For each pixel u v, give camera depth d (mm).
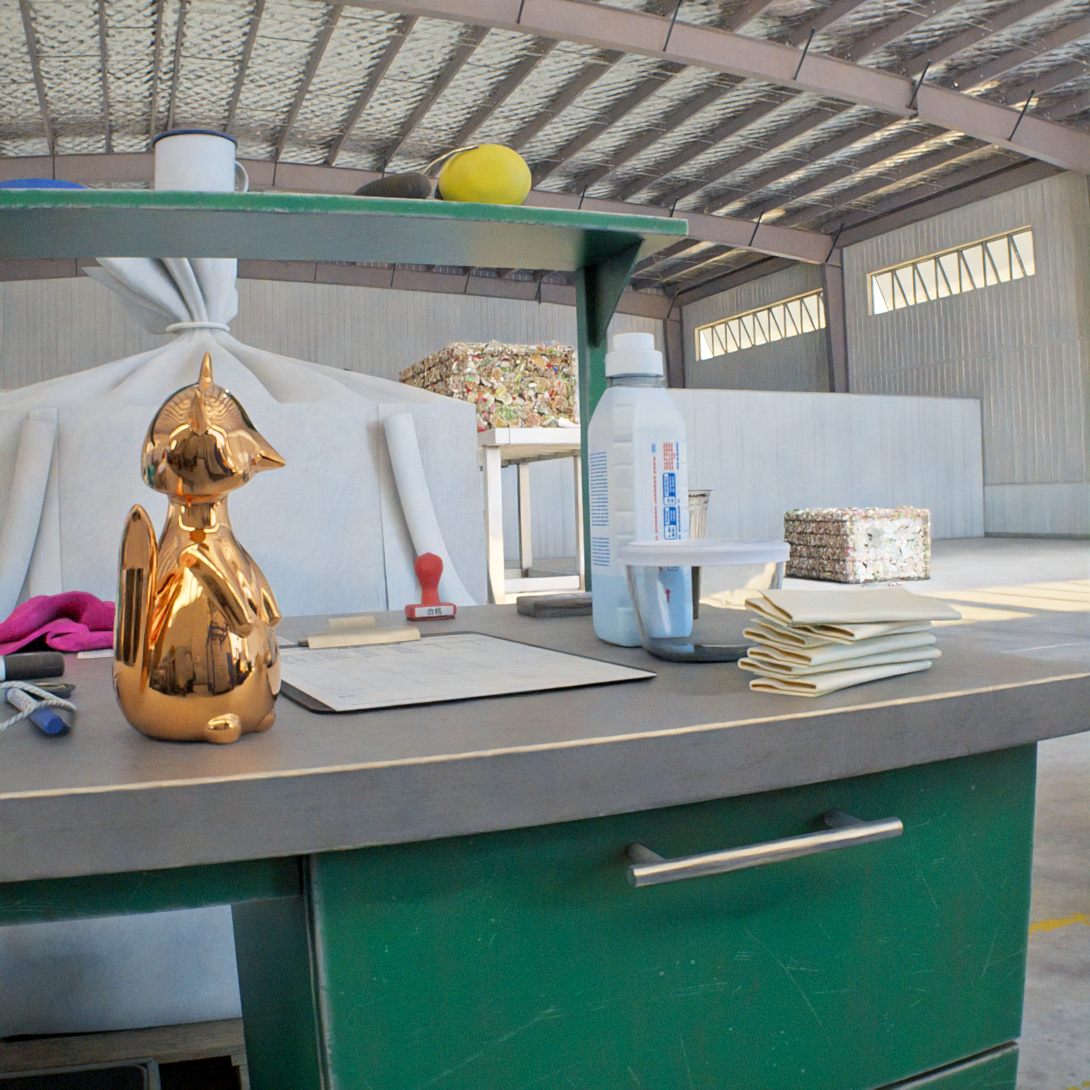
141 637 505
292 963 611
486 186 1101
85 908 491
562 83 19618
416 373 9790
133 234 1032
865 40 17084
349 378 1919
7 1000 1576
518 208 1081
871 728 587
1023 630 7420
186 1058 1570
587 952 572
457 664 768
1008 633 7298
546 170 24348
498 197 1108
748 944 609
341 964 523
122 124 20994
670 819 588
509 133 22374
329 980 520
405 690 661
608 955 577
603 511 870
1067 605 8940
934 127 20748
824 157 22442
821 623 621
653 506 851
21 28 15855
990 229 23415
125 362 1779
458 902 544
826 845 574
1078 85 18088
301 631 1044
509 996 556
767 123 21301
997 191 22843
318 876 518
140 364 1815
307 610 1727
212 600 528
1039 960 2082
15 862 429
